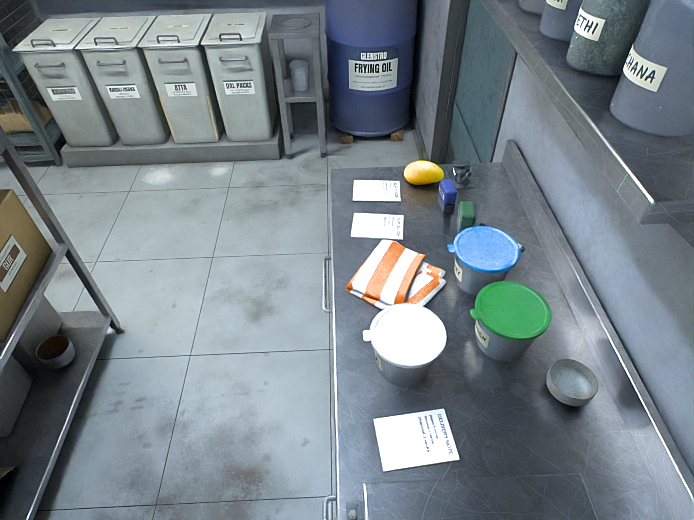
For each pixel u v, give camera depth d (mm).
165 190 2855
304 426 1796
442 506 741
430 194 1398
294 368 1973
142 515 1589
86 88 2712
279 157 3049
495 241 1096
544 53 704
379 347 896
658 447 801
